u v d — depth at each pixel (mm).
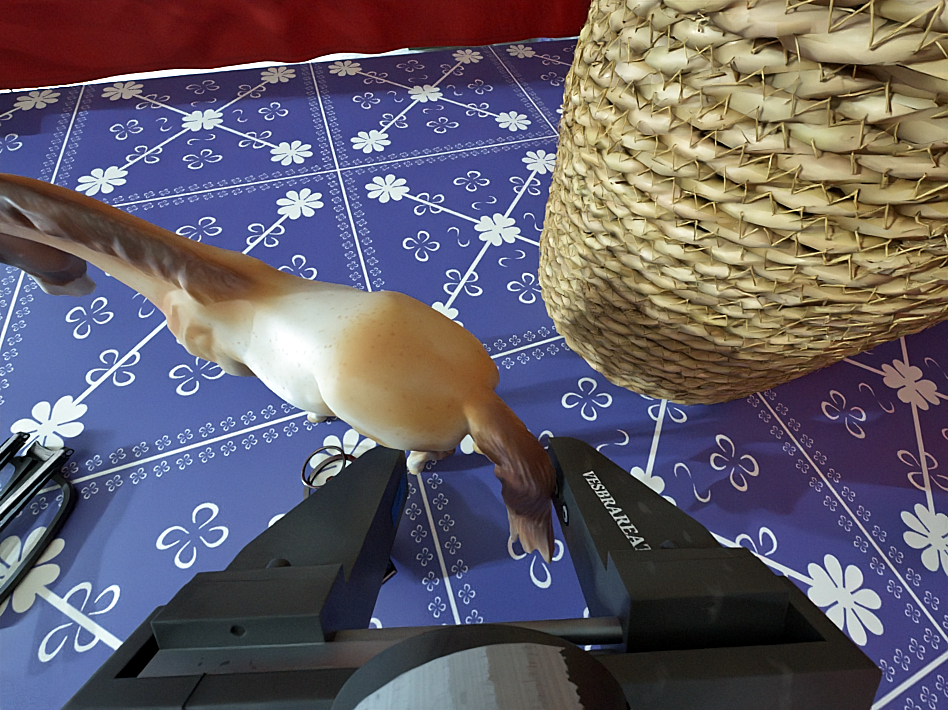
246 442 210
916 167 90
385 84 421
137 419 213
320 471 205
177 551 182
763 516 208
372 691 53
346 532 101
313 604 72
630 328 190
